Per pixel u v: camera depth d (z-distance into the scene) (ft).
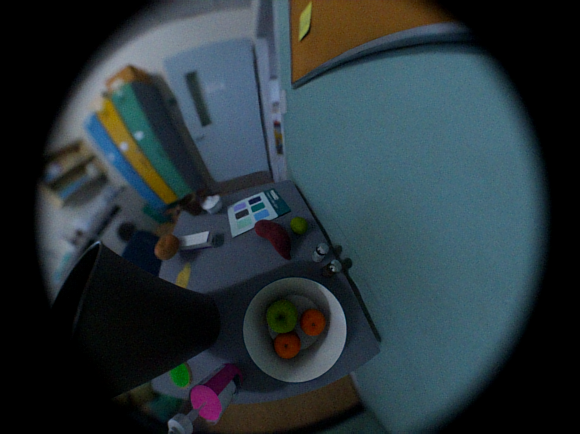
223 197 1.759
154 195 3.001
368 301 0.736
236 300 0.788
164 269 0.879
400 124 0.270
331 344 0.485
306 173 1.463
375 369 0.533
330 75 0.430
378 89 0.264
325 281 0.901
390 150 0.367
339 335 0.502
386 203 0.482
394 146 0.340
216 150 3.916
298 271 0.975
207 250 1.104
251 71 2.078
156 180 2.687
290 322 0.541
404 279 0.412
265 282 0.909
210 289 0.825
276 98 8.941
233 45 1.189
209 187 5.460
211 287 0.839
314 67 0.458
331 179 0.942
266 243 1.177
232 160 4.569
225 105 2.727
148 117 1.286
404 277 0.412
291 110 1.209
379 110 0.320
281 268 0.997
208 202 1.377
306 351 0.507
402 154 0.320
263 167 5.442
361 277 0.814
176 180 3.165
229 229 1.306
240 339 0.573
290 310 0.599
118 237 1.831
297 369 0.380
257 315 0.643
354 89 0.364
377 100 0.300
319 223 1.509
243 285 0.882
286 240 0.995
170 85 1.399
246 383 0.333
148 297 0.211
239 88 2.431
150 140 1.724
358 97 0.374
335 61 0.301
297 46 0.431
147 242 1.152
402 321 0.387
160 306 0.246
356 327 0.610
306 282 0.764
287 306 0.620
